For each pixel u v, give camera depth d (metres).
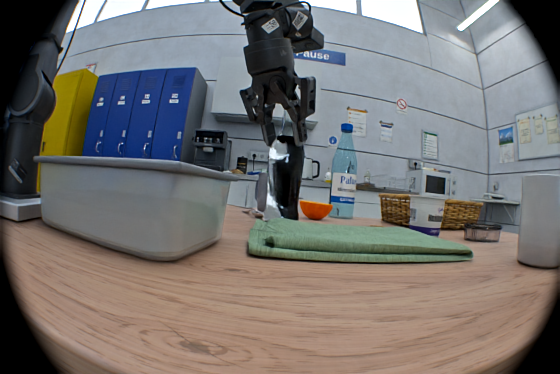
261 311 0.113
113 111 2.136
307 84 0.360
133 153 2.151
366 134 2.792
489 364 0.056
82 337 0.056
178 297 0.113
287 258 0.214
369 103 2.795
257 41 0.354
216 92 2.396
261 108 0.418
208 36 2.706
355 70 2.789
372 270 0.197
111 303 0.087
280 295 0.135
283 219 0.384
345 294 0.143
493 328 0.080
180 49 2.689
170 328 0.083
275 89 0.385
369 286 0.158
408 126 2.819
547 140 1.691
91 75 2.223
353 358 0.076
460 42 2.880
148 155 2.159
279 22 0.355
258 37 0.351
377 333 0.094
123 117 2.143
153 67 2.673
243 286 0.143
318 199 2.157
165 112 2.167
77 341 0.052
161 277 0.134
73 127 2.124
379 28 2.809
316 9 2.769
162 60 2.678
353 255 0.218
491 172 2.816
